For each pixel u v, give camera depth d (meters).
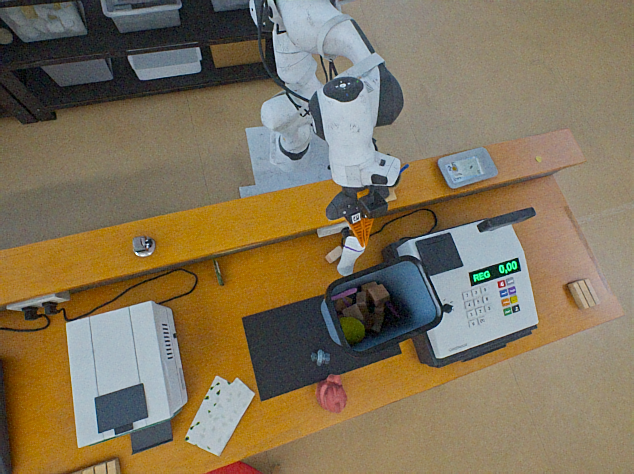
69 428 0.945
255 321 1.094
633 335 2.259
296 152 1.317
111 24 1.898
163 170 2.174
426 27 2.859
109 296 1.060
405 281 1.011
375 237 1.237
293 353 1.080
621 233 2.492
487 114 2.663
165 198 2.120
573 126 2.744
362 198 0.657
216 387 1.022
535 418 2.014
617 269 2.396
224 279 1.122
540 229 1.340
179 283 1.100
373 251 1.220
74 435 0.941
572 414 2.049
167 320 0.982
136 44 1.880
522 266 1.066
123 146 2.187
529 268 1.282
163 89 2.212
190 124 2.297
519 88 2.790
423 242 1.022
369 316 1.085
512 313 1.057
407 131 2.514
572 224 1.366
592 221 2.490
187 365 1.031
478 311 1.027
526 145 1.260
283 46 0.972
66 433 0.940
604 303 1.279
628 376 2.168
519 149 1.250
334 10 0.710
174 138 2.251
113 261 0.946
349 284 1.005
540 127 2.694
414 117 2.560
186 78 2.251
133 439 0.920
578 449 1.992
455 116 2.615
